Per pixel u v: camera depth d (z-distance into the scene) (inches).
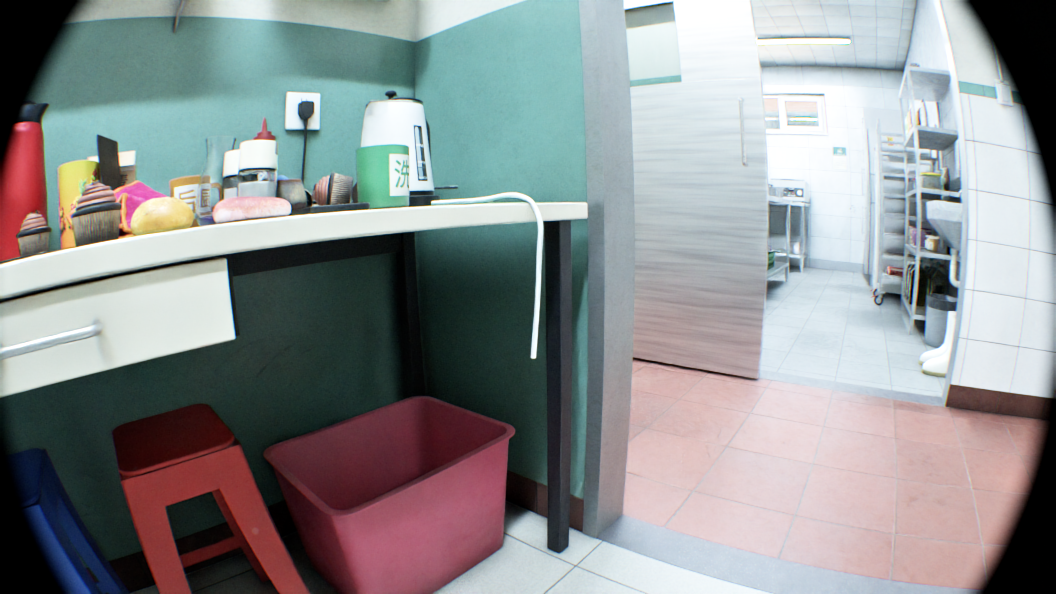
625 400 41.58
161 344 14.29
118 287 12.69
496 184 41.68
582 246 37.30
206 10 27.69
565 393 36.47
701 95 74.48
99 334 12.16
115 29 21.68
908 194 108.69
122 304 12.88
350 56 39.88
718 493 46.41
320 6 36.06
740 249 75.82
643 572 35.84
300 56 35.92
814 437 55.28
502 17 37.88
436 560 33.68
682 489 48.10
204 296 15.61
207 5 27.60
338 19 37.89
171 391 30.89
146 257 13.37
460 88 42.45
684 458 54.67
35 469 14.78
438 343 50.28
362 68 41.19
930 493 36.57
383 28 41.97
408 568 31.43
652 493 47.97
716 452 55.23
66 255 10.68
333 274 42.42
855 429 55.28
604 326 37.15
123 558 25.84
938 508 33.58
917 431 50.62
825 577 30.32
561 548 39.26
